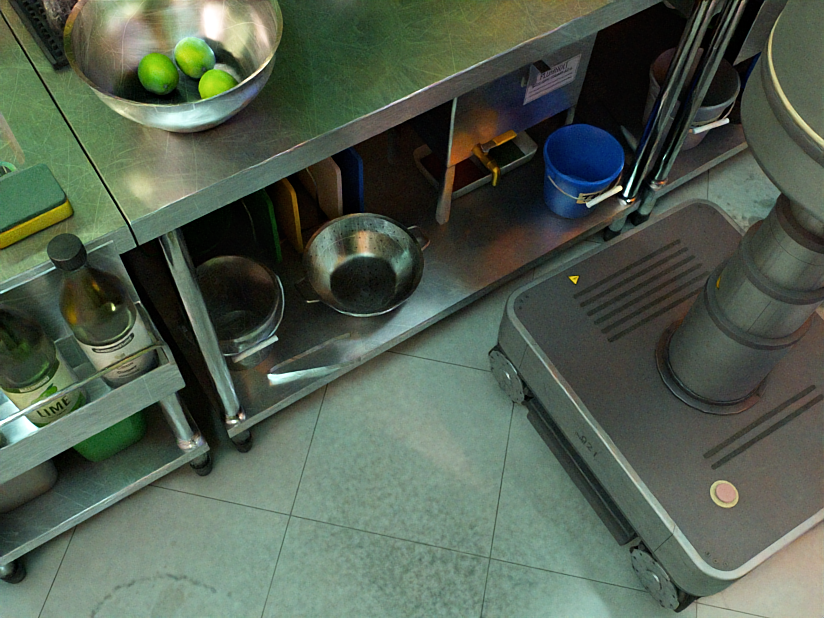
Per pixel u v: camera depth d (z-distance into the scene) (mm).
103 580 1586
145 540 1626
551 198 1832
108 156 1019
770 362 1366
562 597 1598
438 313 1725
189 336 1676
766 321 1273
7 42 1112
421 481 1706
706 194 2113
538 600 1594
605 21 1219
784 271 1190
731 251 1677
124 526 1639
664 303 1609
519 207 1870
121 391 1022
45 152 1019
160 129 1044
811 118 887
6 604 1558
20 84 1074
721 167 2160
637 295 1617
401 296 1693
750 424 1485
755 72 1001
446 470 1719
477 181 1855
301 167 1072
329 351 1670
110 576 1590
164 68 1034
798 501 1417
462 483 1706
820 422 1493
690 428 1479
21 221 931
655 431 1473
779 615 1595
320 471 1709
